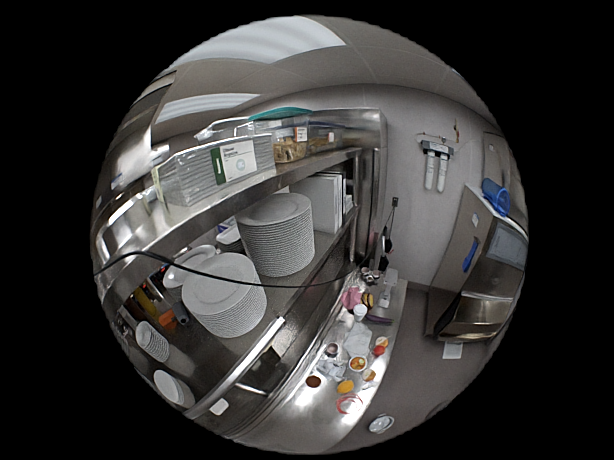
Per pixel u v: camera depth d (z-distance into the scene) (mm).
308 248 669
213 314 355
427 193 1477
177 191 266
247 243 601
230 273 498
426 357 1206
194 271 231
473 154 921
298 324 918
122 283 111
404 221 1782
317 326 990
